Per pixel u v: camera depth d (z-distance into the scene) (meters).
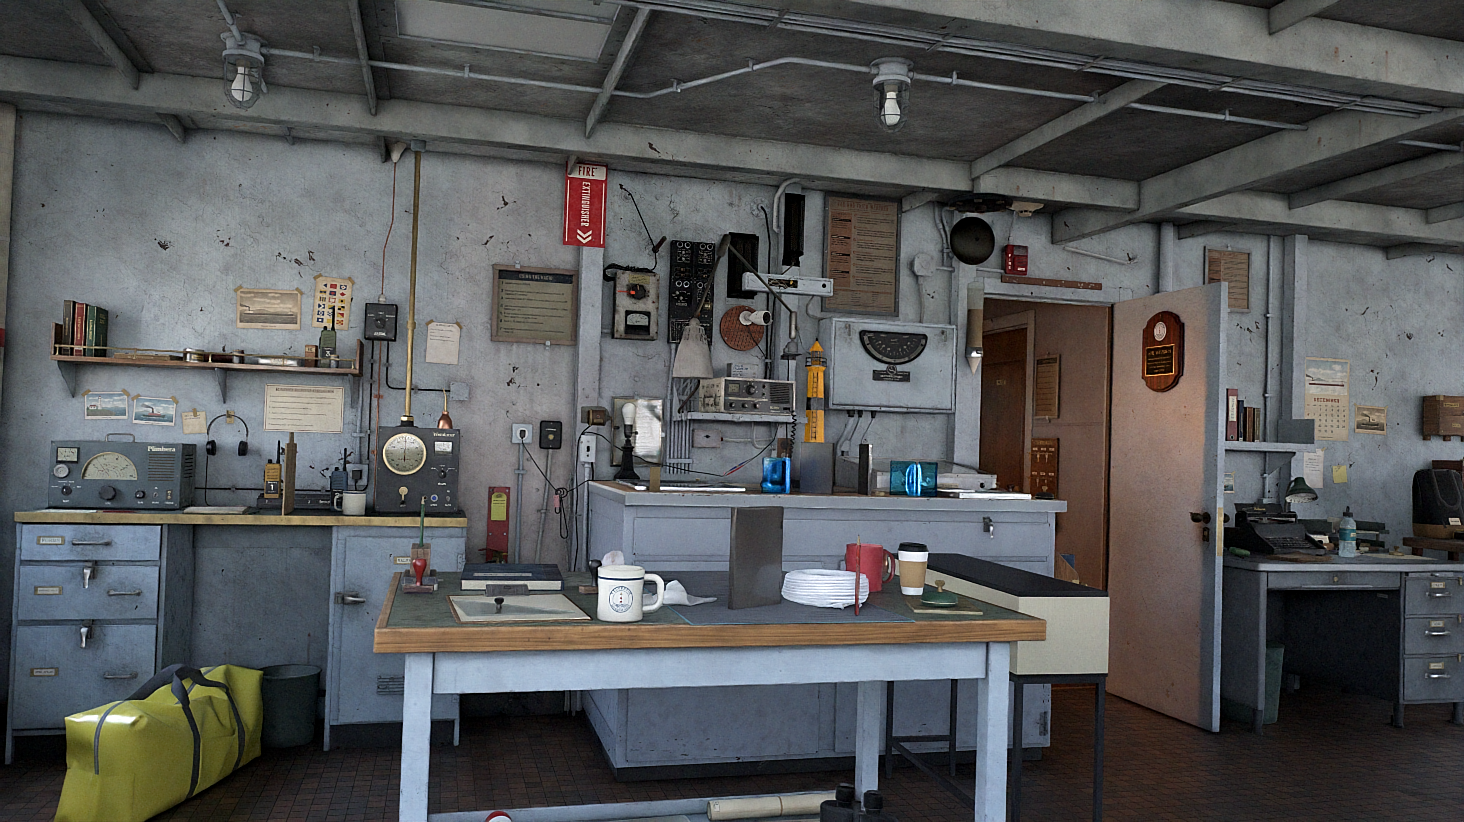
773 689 3.792
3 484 4.087
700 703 3.720
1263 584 4.598
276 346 4.354
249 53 3.260
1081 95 3.571
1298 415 5.600
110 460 3.912
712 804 2.484
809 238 4.977
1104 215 4.896
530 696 4.541
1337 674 5.117
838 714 3.850
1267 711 4.794
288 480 3.968
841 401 4.813
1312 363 5.722
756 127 4.046
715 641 1.841
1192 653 4.728
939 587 2.104
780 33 3.120
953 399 4.961
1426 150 4.063
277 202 4.364
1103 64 2.972
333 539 3.953
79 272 4.168
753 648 1.920
